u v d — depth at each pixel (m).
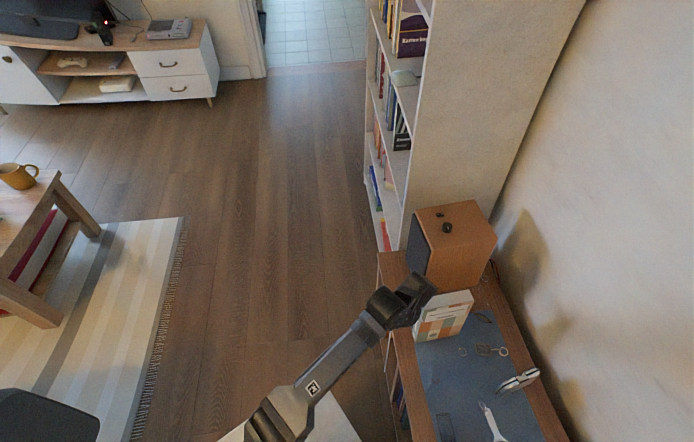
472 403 1.007
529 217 1.107
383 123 1.628
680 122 0.665
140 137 2.760
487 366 1.065
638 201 0.740
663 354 0.742
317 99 3.006
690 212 0.660
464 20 0.811
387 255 1.305
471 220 1.071
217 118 2.883
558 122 0.942
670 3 0.689
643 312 0.761
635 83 0.733
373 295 0.681
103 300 1.932
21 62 2.599
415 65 1.316
